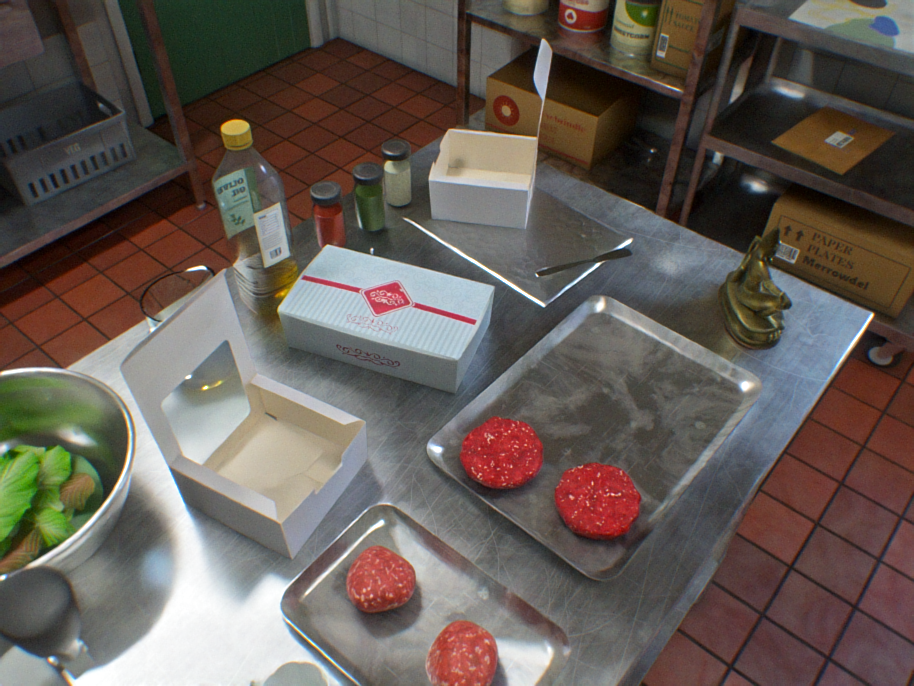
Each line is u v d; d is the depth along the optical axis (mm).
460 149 1354
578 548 867
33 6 2610
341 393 1022
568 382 1035
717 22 2159
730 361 1041
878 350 2241
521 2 2528
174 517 892
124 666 776
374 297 1041
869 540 1896
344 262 1092
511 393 1021
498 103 2752
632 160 2729
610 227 1268
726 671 1678
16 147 2601
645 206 2546
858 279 2211
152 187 2560
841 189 2019
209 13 3140
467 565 839
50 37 2699
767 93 2376
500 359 1066
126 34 2901
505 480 911
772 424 994
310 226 1262
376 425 986
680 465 945
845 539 1899
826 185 2038
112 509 791
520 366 1041
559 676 774
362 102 3296
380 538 873
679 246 1237
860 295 2235
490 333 1100
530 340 1091
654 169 2692
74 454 910
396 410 1003
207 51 3215
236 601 824
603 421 990
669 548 872
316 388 1027
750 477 938
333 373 1045
